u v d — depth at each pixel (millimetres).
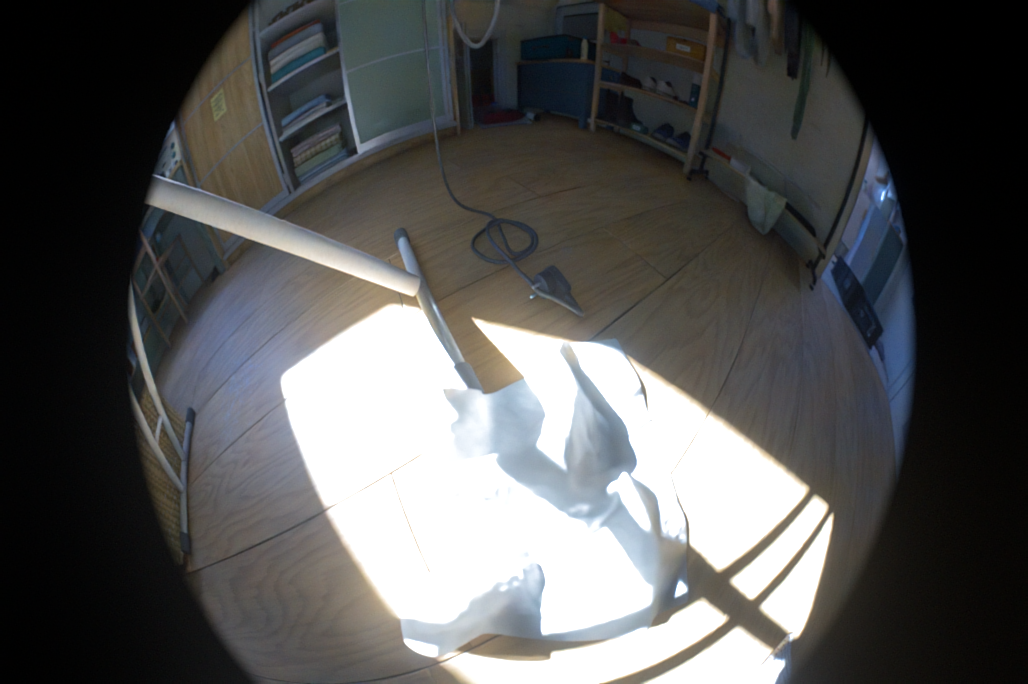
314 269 465
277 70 336
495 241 474
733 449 232
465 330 346
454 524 208
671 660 103
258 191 617
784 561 117
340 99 845
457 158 863
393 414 272
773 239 679
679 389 289
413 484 228
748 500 189
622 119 1132
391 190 705
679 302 385
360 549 178
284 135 591
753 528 165
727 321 362
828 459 166
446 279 410
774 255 577
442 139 1169
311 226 639
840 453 157
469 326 350
